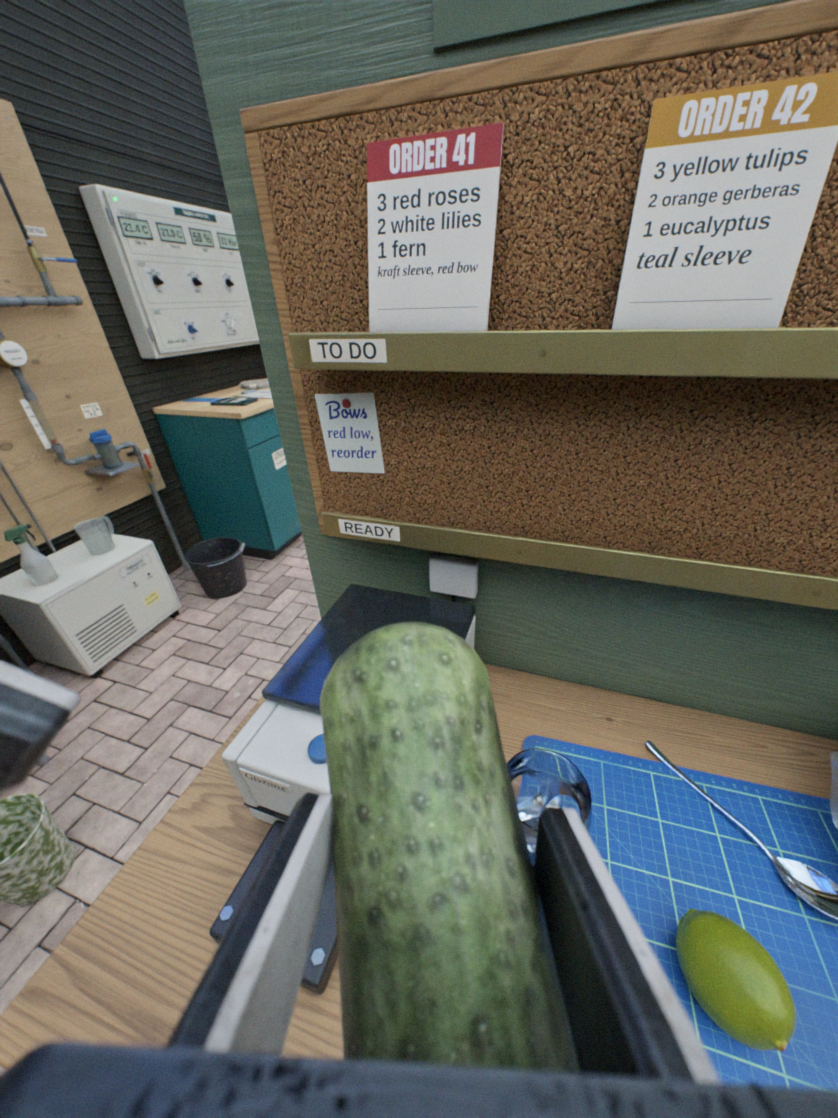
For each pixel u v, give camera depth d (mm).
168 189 2188
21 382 1669
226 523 2595
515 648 552
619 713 506
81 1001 308
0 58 1531
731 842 382
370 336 353
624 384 347
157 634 2086
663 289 289
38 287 1721
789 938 324
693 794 419
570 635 511
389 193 321
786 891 349
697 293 284
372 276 346
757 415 329
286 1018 77
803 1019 288
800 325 294
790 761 449
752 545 382
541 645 535
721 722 491
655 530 403
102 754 1531
